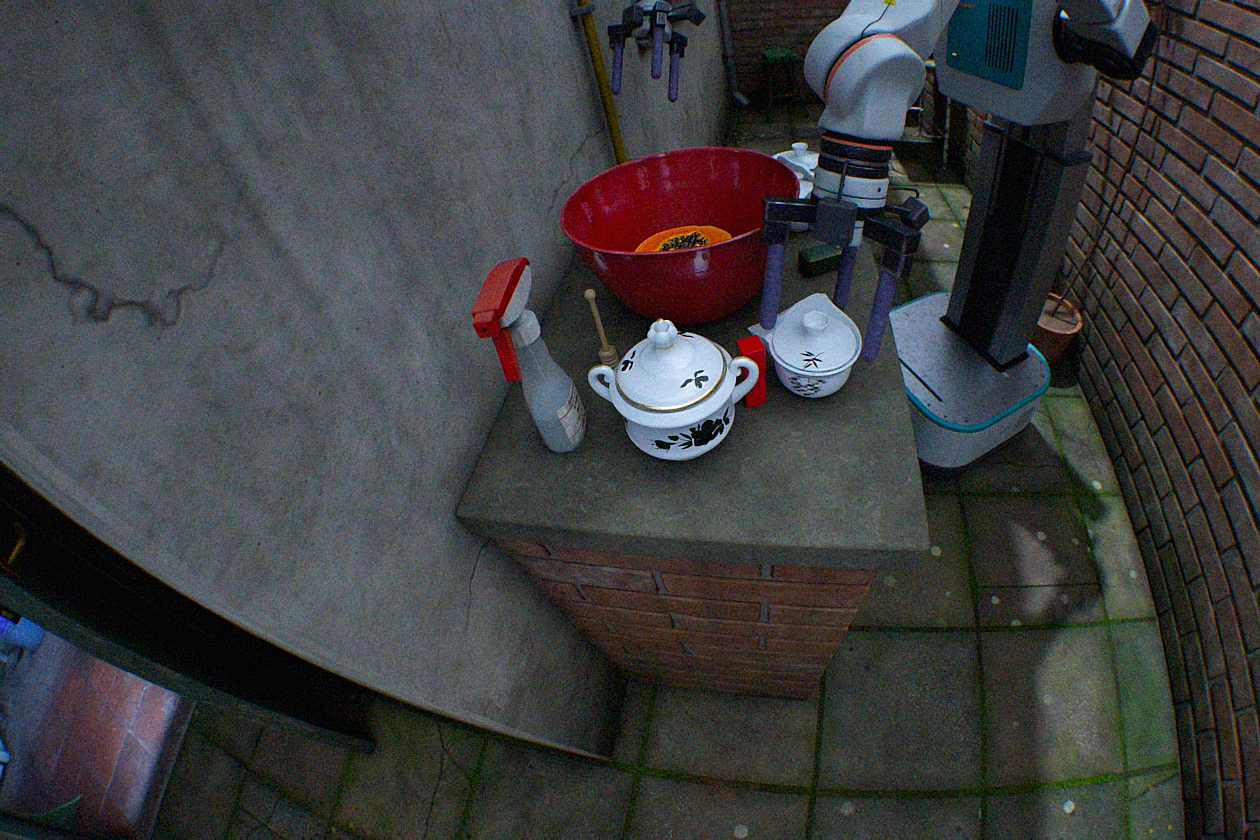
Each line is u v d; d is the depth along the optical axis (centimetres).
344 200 34.5
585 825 95.0
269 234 28.2
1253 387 60.0
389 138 38.2
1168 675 77.9
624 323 65.1
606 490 49.0
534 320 43.2
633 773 101.4
